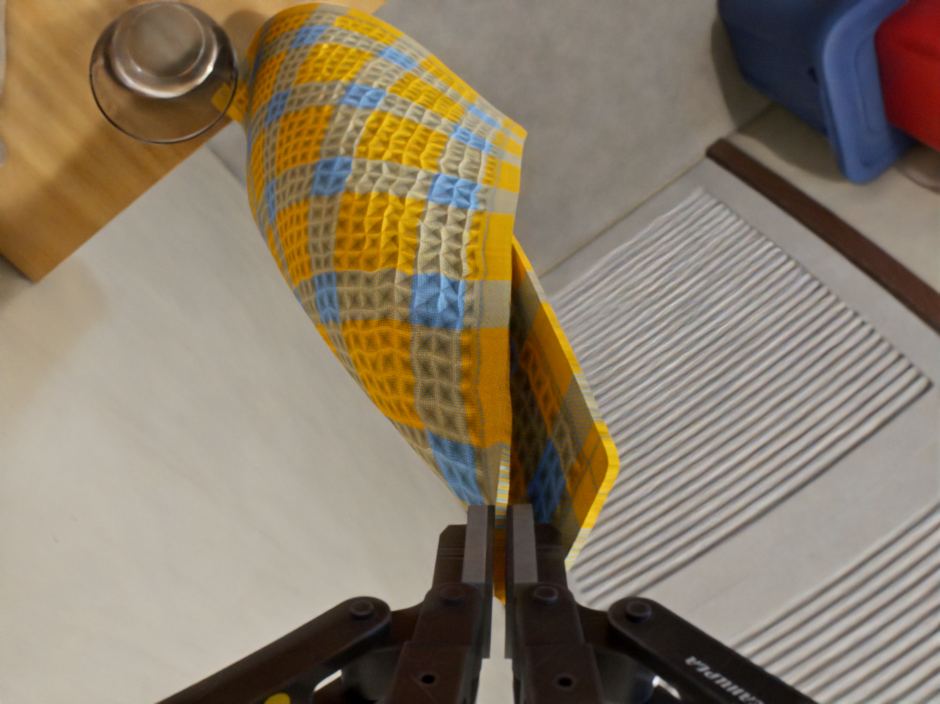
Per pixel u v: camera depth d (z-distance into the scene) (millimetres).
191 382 726
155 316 752
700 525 1054
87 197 545
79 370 569
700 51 1408
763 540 955
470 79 1419
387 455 1162
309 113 330
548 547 155
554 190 1579
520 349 217
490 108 374
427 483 1270
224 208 1260
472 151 292
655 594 1031
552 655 107
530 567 143
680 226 1489
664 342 1336
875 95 1050
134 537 492
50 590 393
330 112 320
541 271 1701
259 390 868
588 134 1506
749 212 1361
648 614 116
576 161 1542
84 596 413
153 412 626
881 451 887
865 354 1011
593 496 154
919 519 791
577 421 170
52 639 369
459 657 112
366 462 1044
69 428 510
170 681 423
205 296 913
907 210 1070
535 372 203
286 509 724
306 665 124
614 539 1157
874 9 945
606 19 1360
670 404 1245
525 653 110
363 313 245
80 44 480
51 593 392
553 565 147
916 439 851
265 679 121
